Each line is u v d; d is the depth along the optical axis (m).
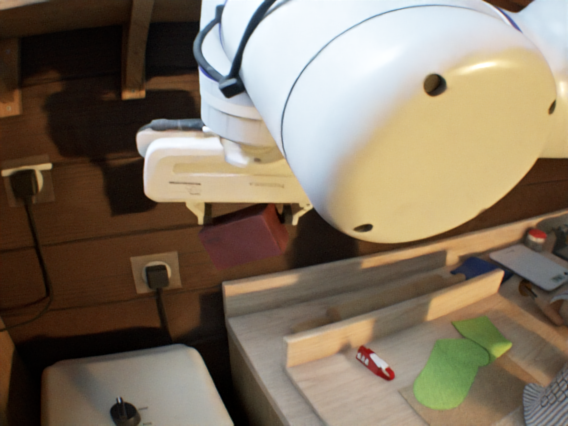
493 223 0.960
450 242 0.874
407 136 0.094
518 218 1.014
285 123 0.115
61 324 0.582
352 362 0.571
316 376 0.541
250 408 0.685
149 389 0.488
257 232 0.387
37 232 0.493
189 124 0.308
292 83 0.108
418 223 0.132
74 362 0.550
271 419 0.560
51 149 0.470
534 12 0.151
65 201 0.510
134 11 0.302
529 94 0.093
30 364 0.585
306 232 0.712
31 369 0.587
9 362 0.496
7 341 0.519
